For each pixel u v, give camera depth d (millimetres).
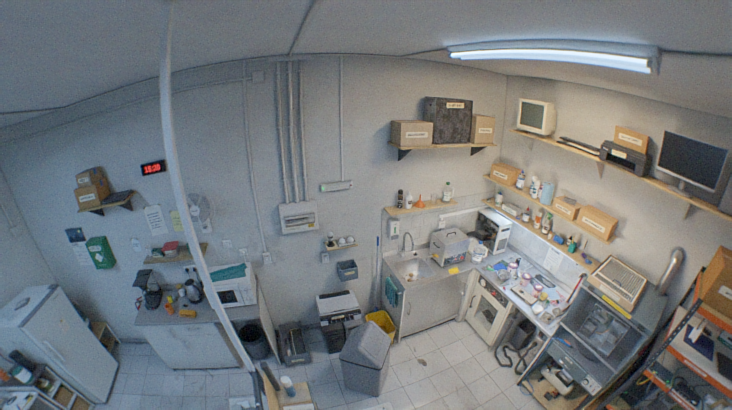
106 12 287
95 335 1593
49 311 965
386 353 2041
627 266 1456
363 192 2563
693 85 498
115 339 1905
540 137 2185
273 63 1825
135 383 1595
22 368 614
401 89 2301
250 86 1829
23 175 985
